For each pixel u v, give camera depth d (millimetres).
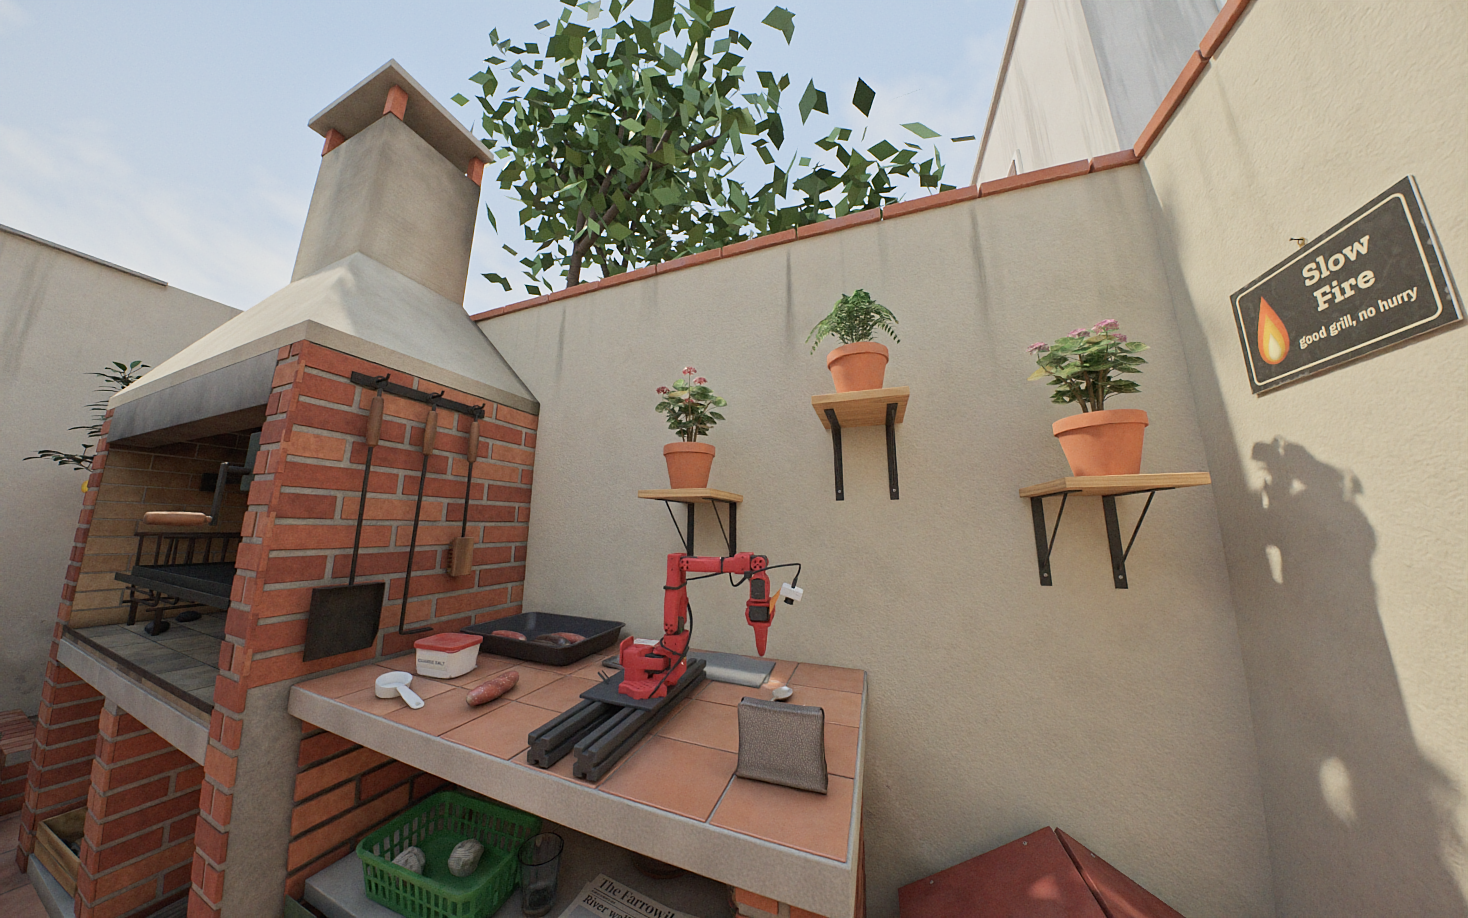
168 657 1071
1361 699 530
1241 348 705
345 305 1042
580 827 514
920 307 1068
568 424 1449
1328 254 544
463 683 850
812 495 1089
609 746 558
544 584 1368
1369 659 521
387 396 1024
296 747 807
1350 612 545
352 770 884
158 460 1490
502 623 1211
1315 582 595
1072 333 808
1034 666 851
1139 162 930
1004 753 844
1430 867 443
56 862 1065
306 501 856
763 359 1210
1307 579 607
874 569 1002
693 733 664
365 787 903
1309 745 604
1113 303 909
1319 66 528
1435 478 445
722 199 4122
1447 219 416
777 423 1160
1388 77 452
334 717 734
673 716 727
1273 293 632
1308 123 554
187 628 1361
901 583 974
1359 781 530
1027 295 978
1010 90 3499
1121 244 921
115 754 958
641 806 491
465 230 1829
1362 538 527
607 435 1376
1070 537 867
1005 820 822
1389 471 492
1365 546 524
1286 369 619
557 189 3606
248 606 777
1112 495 819
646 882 822
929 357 1039
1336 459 558
